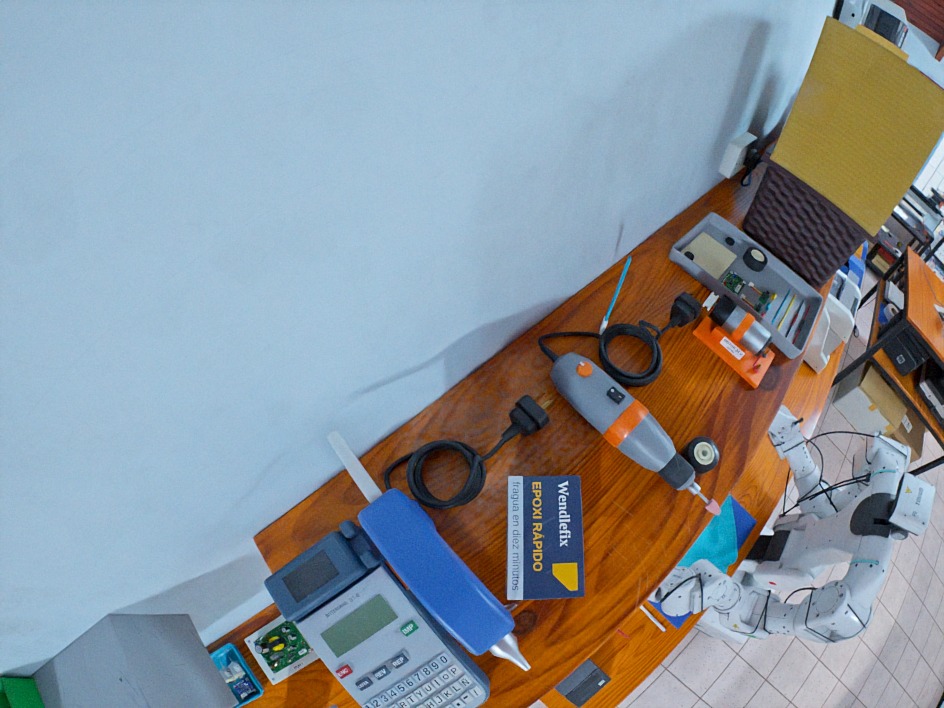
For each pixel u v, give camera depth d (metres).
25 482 0.099
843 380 1.973
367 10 0.108
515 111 0.202
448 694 0.219
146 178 0.095
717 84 0.343
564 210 0.320
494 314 0.364
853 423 1.800
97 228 0.090
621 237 0.457
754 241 0.500
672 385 0.402
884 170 0.258
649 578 0.296
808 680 1.039
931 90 0.143
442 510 0.341
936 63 1.017
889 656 0.918
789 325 0.437
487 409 0.395
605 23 0.184
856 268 1.107
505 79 0.179
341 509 0.340
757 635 0.614
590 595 0.293
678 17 0.215
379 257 0.216
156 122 0.085
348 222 0.183
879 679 0.854
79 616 0.168
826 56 0.234
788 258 0.493
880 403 1.570
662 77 0.267
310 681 0.439
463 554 0.318
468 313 0.330
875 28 0.627
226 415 0.204
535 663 0.261
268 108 0.114
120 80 0.064
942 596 0.969
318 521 0.333
